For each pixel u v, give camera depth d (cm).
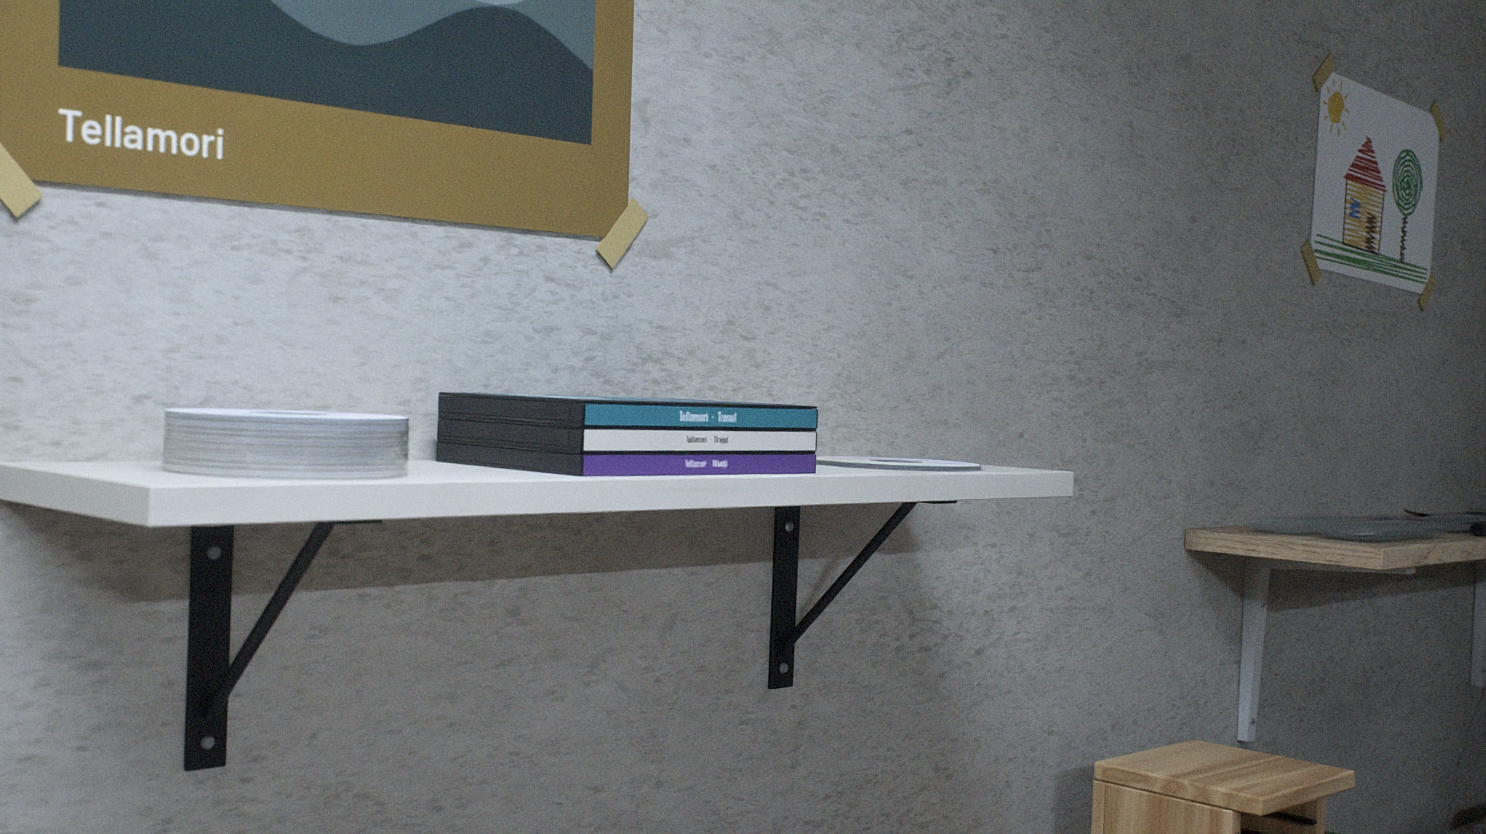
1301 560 159.2
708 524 122.6
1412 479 203.8
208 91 94.2
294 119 97.9
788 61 126.4
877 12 133.1
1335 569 169.6
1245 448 175.8
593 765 116.0
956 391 142.0
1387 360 197.8
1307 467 185.3
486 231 107.9
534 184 110.1
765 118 124.9
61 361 89.3
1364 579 196.0
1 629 87.7
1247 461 176.2
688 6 119.2
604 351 115.1
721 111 121.8
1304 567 171.9
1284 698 183.9
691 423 100.0
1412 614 205.4
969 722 145.1
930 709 141.3
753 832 127.2
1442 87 205.0
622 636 117.3
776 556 127.2
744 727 126.1
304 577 99.9
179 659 94.6
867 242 133.4
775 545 127.2
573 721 114.6
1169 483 165.8
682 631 121.3
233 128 95.3
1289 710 184.8
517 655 111.1
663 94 117.9
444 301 105.9
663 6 117.5
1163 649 166.3
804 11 127.3
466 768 108.6
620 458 96.3
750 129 123.9
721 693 124.3
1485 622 216.9
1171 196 163.9
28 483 84.0
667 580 120.1
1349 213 189.1
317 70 98.8
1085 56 152.9
